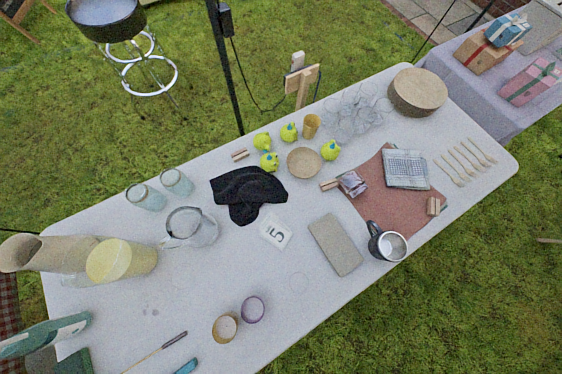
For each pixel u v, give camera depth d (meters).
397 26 2.348
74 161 1.578
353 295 0.678
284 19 2.317
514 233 1.543
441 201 0.810
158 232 0.719
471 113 1.103
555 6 1.002
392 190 0.818
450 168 0.870
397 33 2.302
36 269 0.538
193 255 0.697
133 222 0.727
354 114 0.948
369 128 0.924
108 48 1.311
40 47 1.986
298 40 2.189
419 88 0.948
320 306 0.661
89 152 1.599
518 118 0.985
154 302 0.643
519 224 1.564
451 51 1.138
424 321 1.300
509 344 1.284
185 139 1.676
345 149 0.878
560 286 1.413
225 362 0.597
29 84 1.808
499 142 1.063
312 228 0.725
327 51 2.162
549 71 0.923
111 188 1.519
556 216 1.599
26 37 1.984
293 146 0.871
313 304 0.662
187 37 2.115
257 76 1.988
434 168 0.866
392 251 0.704
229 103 1.854
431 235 0.763
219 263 0.692
